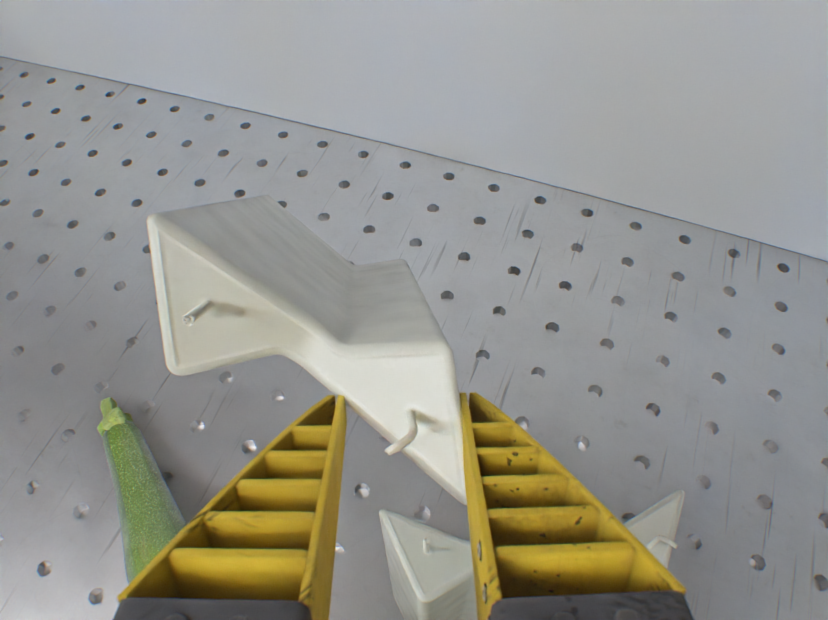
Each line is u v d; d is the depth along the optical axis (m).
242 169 0.724
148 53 0.766
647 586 0.126
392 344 0.188
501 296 0.615
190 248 0.172
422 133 0.708
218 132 0.762
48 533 0.496
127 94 0.812
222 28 0.693
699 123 0.569
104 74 0.827
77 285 0.638
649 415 0.541
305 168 0.722
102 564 0.482
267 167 0.725
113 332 0.604
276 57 0.698
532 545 0.131
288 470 0.166
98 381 0.575
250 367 0.579
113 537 0.494
